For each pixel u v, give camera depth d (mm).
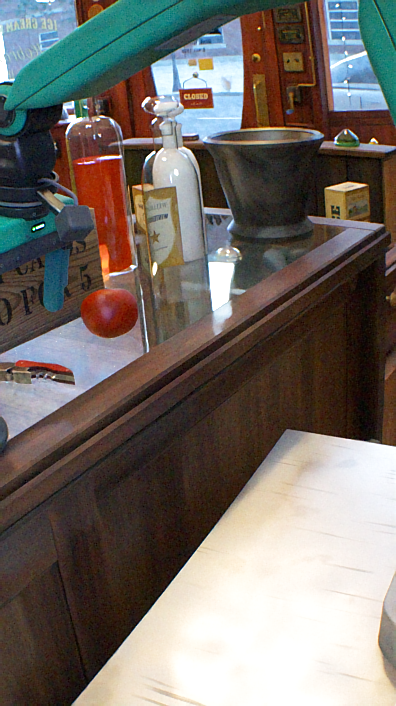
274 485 834
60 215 602
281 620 642
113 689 592
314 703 548
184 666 607
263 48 3554
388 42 375
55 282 751
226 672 595
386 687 548
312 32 3337
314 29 3327
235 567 717
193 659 614
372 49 384
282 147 1023
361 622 622
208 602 677
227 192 1128
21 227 640
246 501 814
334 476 834
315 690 561
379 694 543
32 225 652
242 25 3576
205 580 706
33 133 610
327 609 645
